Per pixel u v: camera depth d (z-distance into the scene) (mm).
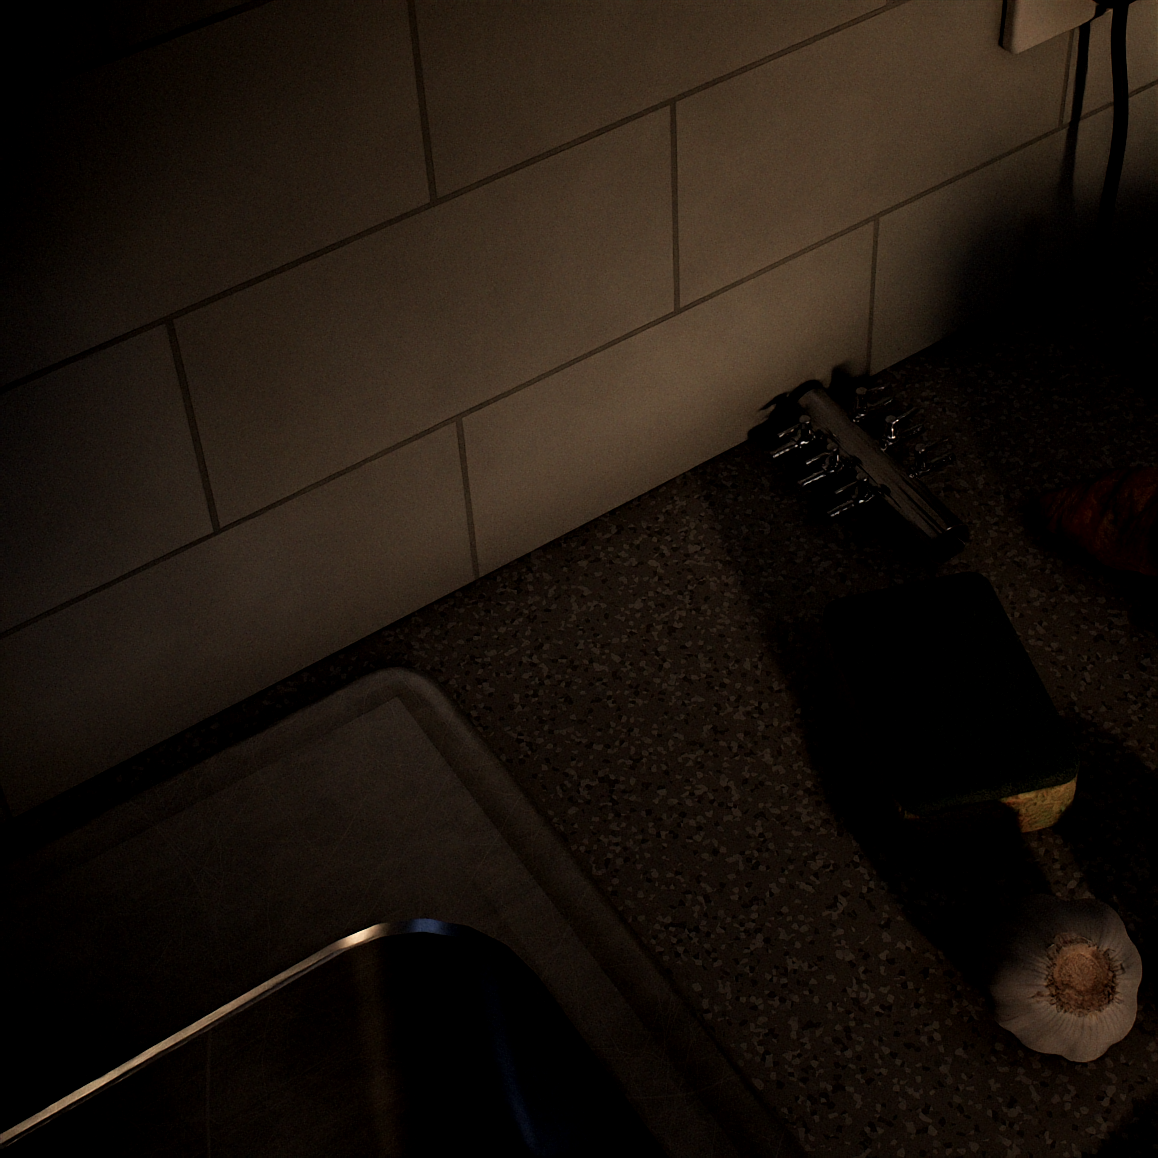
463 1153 785
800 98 784
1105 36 869
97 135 620
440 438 775
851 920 705
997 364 909
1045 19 824
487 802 747
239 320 689
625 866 727
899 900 709
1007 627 756
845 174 823
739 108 769
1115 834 724
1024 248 919
